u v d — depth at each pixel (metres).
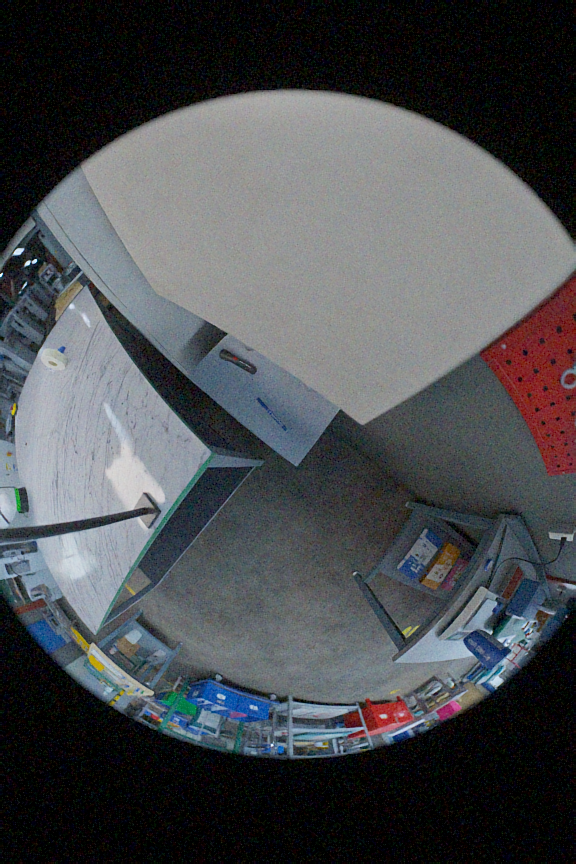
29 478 0.277
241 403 0.621
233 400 0.623
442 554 0.829
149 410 0.357
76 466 0.318
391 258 0.062
